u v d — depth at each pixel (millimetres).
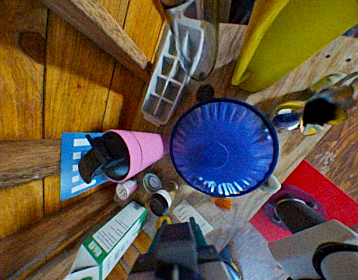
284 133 207
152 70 321
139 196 405
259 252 947
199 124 171
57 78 240
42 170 203
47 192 333
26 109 220
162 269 56
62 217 380
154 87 298
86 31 216
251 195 243
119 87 387
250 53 91
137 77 435
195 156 174
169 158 327
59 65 233
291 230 241
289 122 149
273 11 63
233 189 166
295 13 76
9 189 250
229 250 986
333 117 115
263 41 111
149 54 431
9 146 204
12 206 268
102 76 322
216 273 59
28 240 295
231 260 896
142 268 67
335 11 67
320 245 174
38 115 240
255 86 194
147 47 408
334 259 156
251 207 245
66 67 245
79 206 438
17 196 269
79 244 547
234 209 262
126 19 303
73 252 512
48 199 345
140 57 278
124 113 464
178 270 52
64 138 152
